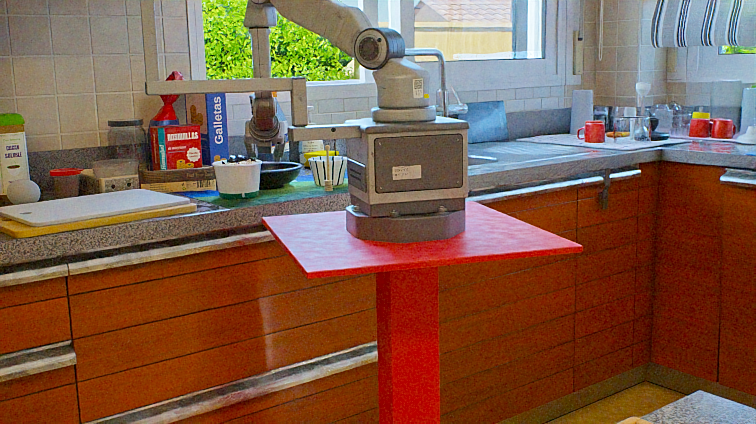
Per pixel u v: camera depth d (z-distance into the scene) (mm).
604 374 2704
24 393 1567
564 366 2569
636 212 2691
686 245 2685
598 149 2692
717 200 2576
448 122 1496
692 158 2605
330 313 1985
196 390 1792
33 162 2064
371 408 2106
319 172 2029
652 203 2740
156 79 1411
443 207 1523
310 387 1979
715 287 2621
